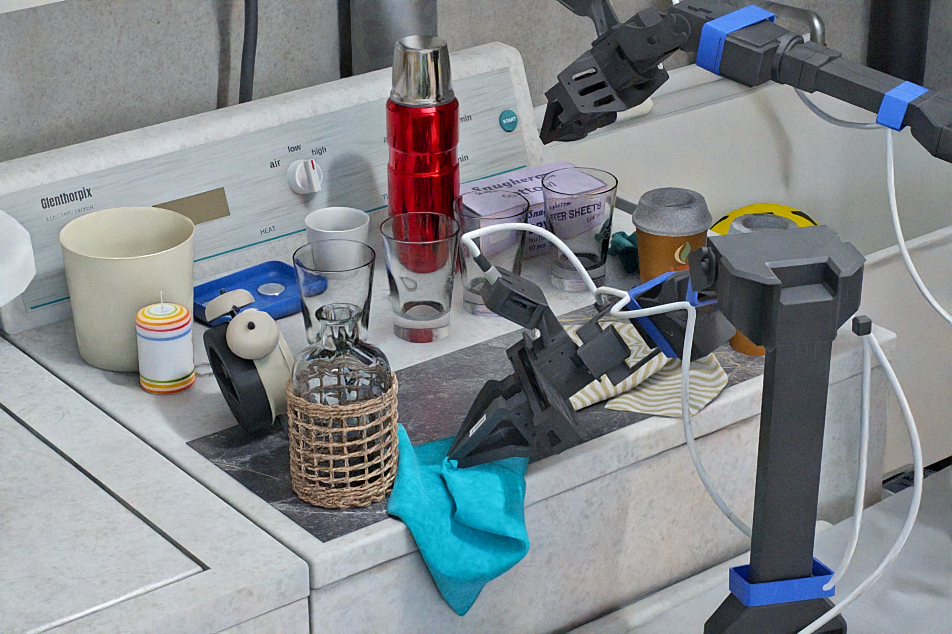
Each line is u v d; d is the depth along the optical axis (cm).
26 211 212.4
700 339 171.9
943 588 193.6
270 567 172.4
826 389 150.1
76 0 236.4
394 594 180.7
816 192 306.1
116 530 177.6
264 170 227.6
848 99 186.9
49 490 183.6
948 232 248.8
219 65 250.6
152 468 187.2
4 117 235.7
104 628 164.6
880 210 302.4
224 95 252.4
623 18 287.2
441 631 185.7
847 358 207.1
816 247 150.3
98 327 202.2
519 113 246.5
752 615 156.9
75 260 200.0
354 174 233.9
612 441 191.1
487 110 243.8
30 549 174.9
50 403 198.4
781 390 149.2
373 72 239.4
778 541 155.1
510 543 181.2
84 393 200.6
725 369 203.5
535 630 193.1
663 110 287.0
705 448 199.2
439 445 189.8
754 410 201.1
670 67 295.6
